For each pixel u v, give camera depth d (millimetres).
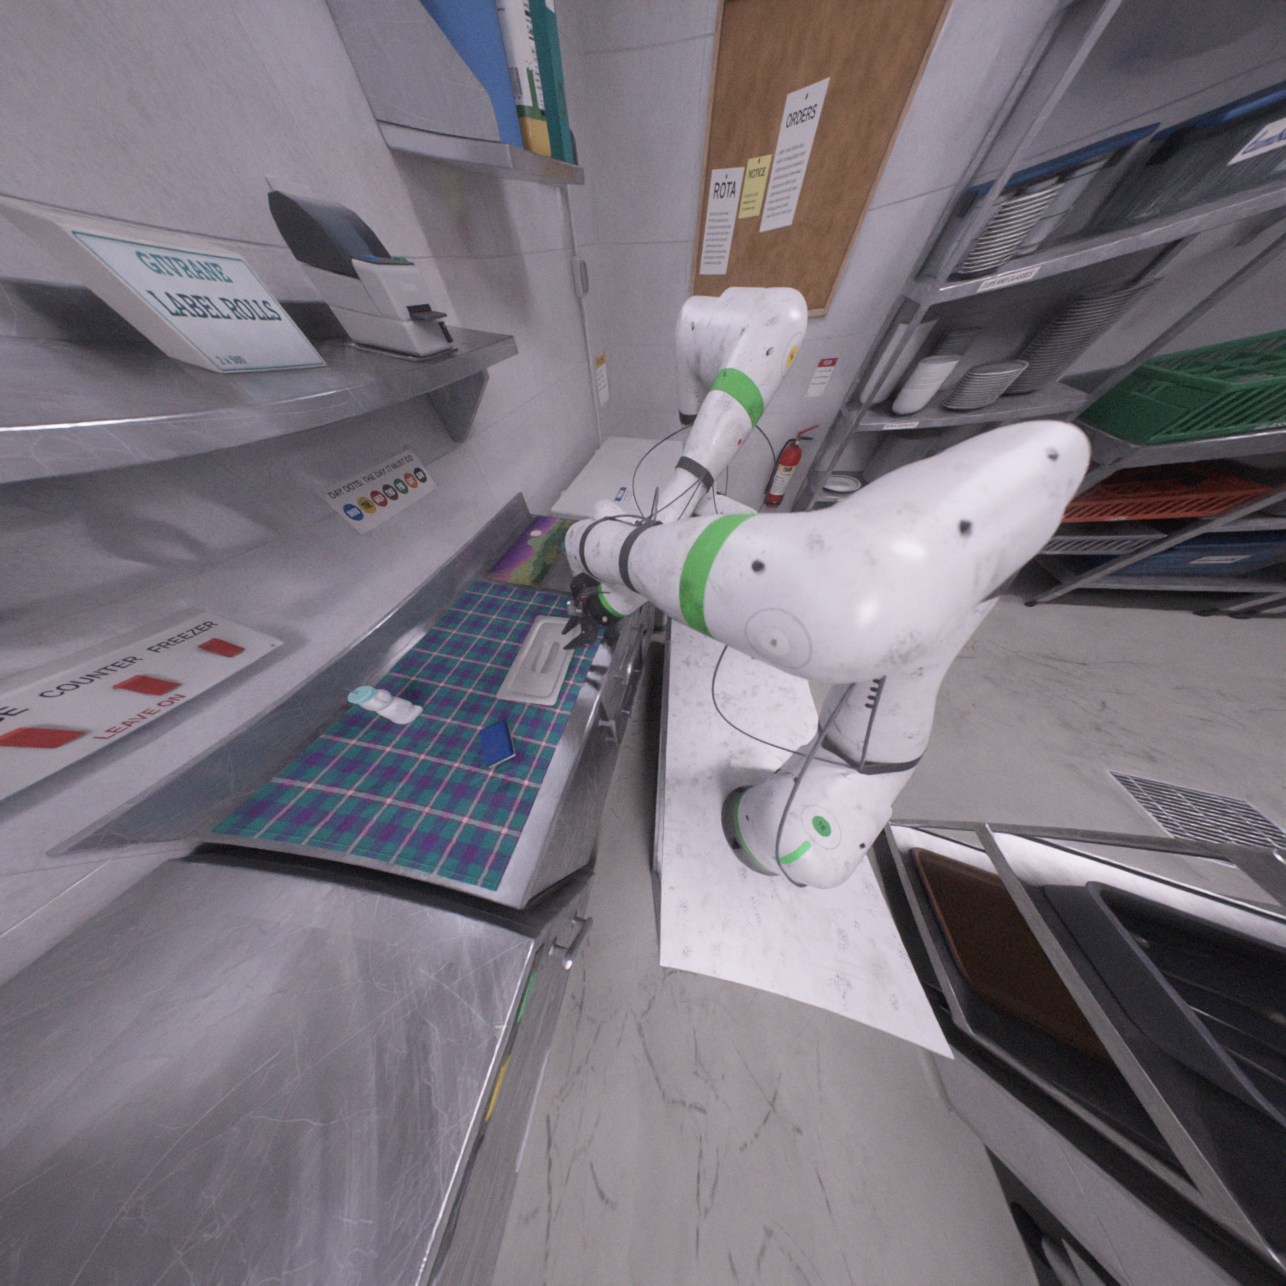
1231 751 1555
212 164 589
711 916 510
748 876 539
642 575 308
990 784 1429
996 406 1625
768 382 539
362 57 739
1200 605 2044
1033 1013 962
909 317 1671
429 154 774
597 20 1417
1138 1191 752
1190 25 1324
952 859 1118
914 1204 912
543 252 1283
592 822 1053
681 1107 947
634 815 1337
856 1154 931
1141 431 1498
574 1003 1038
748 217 1548
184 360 492
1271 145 1284
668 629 1700
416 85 732
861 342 1742
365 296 593
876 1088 977
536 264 1247
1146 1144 885
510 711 749
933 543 149
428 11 711
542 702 737
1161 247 1547
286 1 678
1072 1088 920
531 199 1205
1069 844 1318
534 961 526
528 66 821
